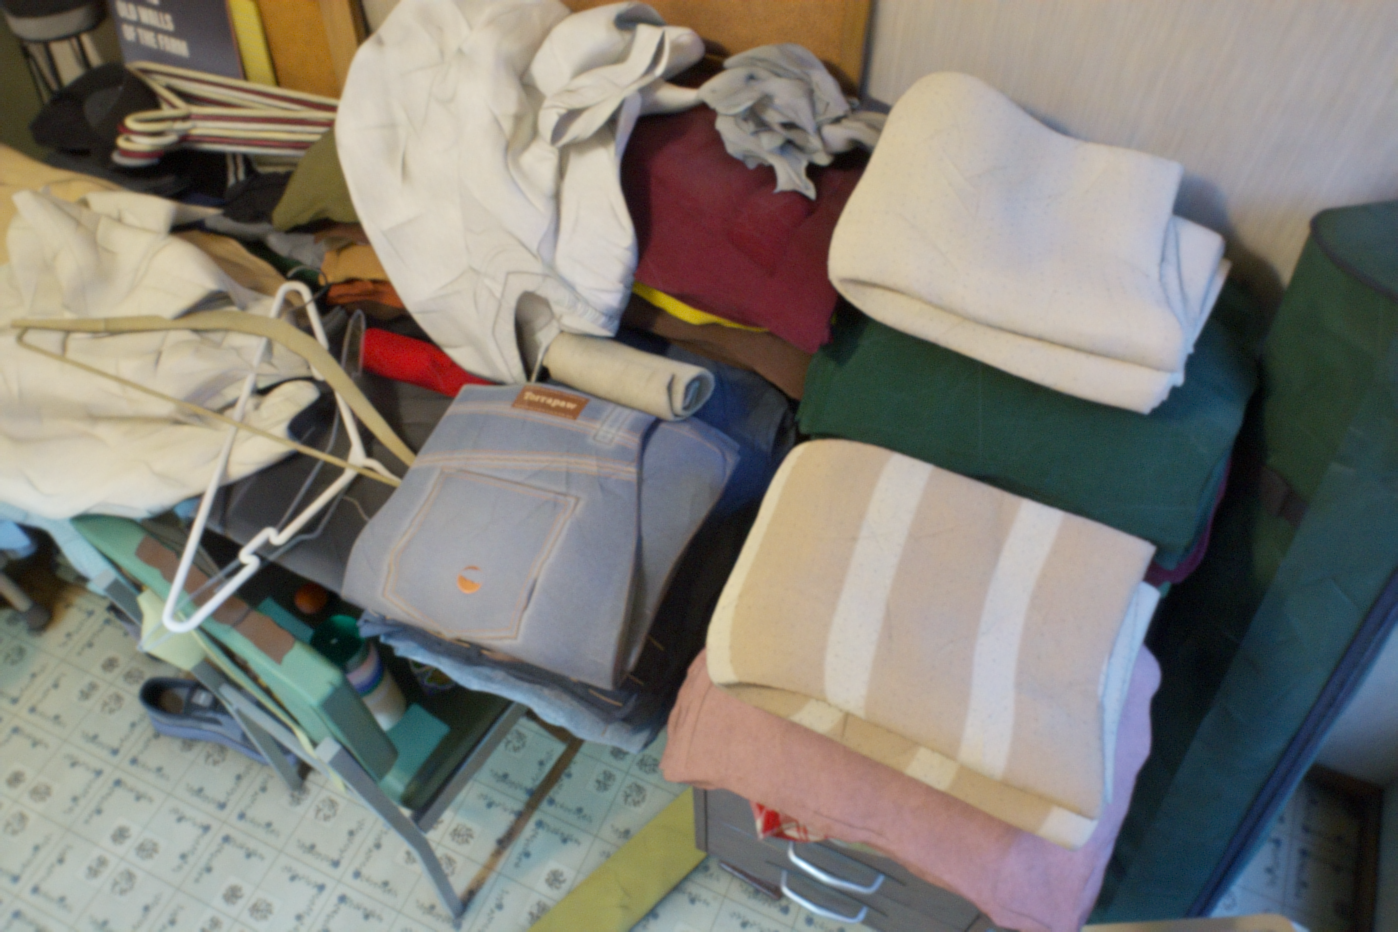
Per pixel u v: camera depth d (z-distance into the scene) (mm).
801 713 812
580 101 974
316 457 1134
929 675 771
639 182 986
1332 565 982
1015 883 855
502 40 1026
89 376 1073
